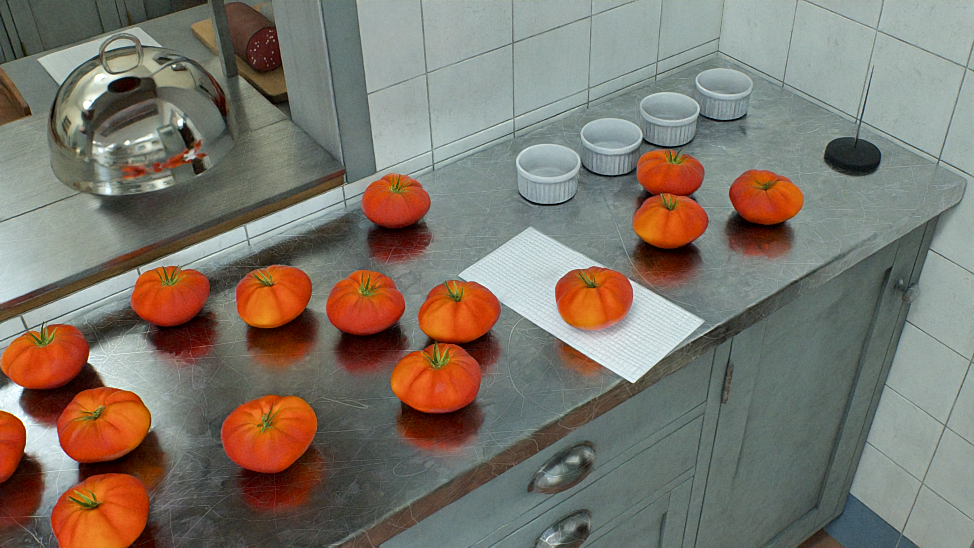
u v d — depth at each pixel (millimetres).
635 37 1561
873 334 1523
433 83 1365
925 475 1689
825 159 1426
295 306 1144
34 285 1152
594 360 1114
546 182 1328
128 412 1001
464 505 1072
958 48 1320
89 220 1254
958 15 1300
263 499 974
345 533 940
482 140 1478
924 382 1607
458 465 1001
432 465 1002
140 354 1144
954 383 1555
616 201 1357
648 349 1120
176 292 1148
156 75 1294
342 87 1275
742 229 1299
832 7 1467
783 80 1608
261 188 1298
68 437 983
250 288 1150
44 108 1621
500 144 1483
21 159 1377
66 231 1236
